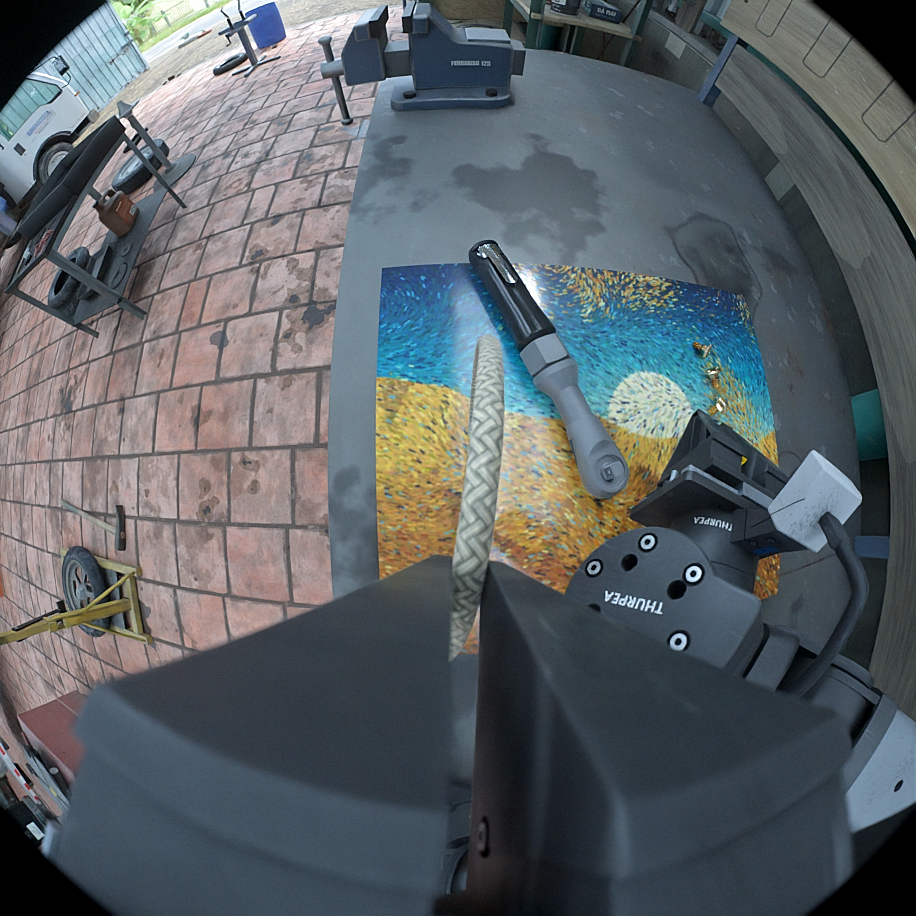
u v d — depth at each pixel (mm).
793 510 104
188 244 1278
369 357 312
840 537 83
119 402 1182
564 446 300
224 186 1322
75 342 1229
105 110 1901
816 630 278
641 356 310
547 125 355
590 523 293
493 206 333
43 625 531
